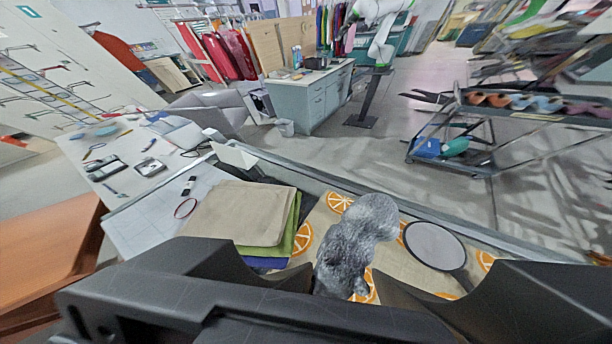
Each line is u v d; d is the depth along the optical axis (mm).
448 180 1367
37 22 1841
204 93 1798
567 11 3079
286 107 1739
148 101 3001
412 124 2057
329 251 88
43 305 745
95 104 2500
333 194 375
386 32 1333
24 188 1756
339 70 1717
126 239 332
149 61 3266
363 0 1037
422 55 4796
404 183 1382
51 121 2114
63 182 1776
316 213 342
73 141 804
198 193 412
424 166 1507
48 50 1977
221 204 354
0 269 505
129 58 2826
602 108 771
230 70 2028
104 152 700
